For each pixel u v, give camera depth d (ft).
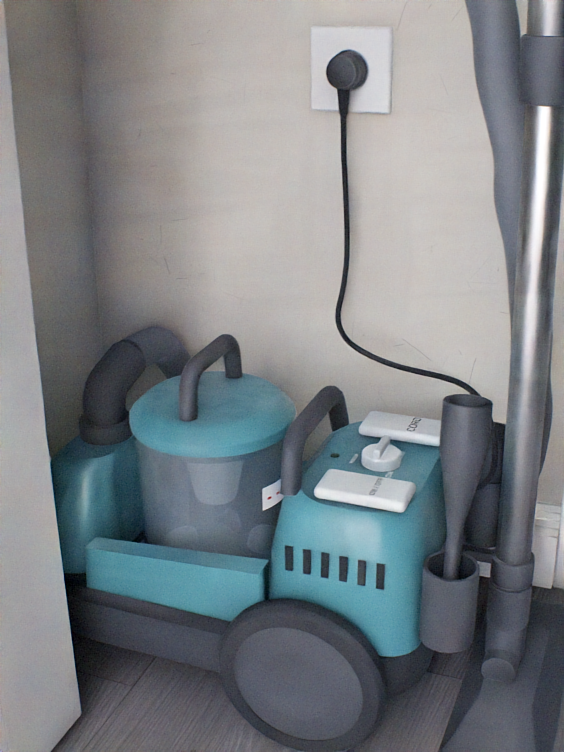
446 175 3.299
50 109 3.508
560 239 3.236
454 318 3.474
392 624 2.735
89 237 3.875
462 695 2.985
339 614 2.775
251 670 2.859
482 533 3.164
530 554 2.887
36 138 3.455
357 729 2.797
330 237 3.535
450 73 3.170
